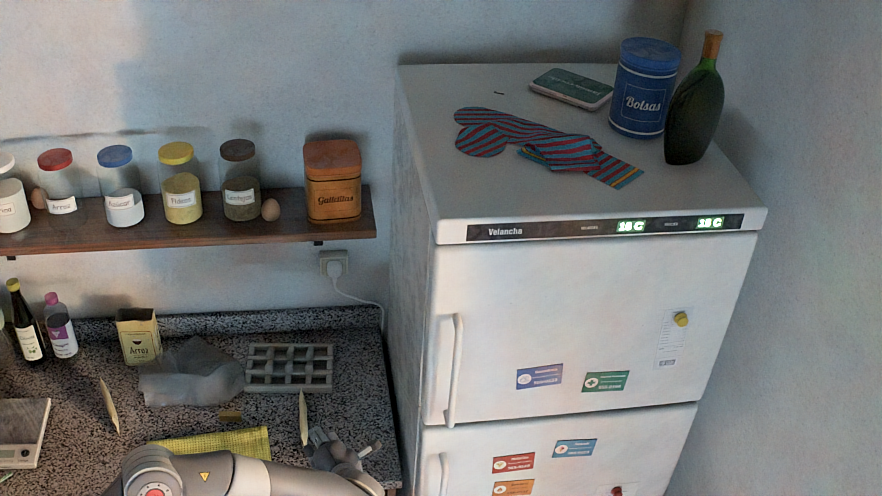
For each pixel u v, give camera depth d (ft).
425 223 4.858
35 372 6.955
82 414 6.615
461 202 4.589
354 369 7.210
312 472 5.016
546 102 5.618
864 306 4.275
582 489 6.080
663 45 5.147
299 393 6.953
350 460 5.561
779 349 5.180
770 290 5.273
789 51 4.866
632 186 4.807
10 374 6.913
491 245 4.600
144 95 6.064
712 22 5.829
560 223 4.548
